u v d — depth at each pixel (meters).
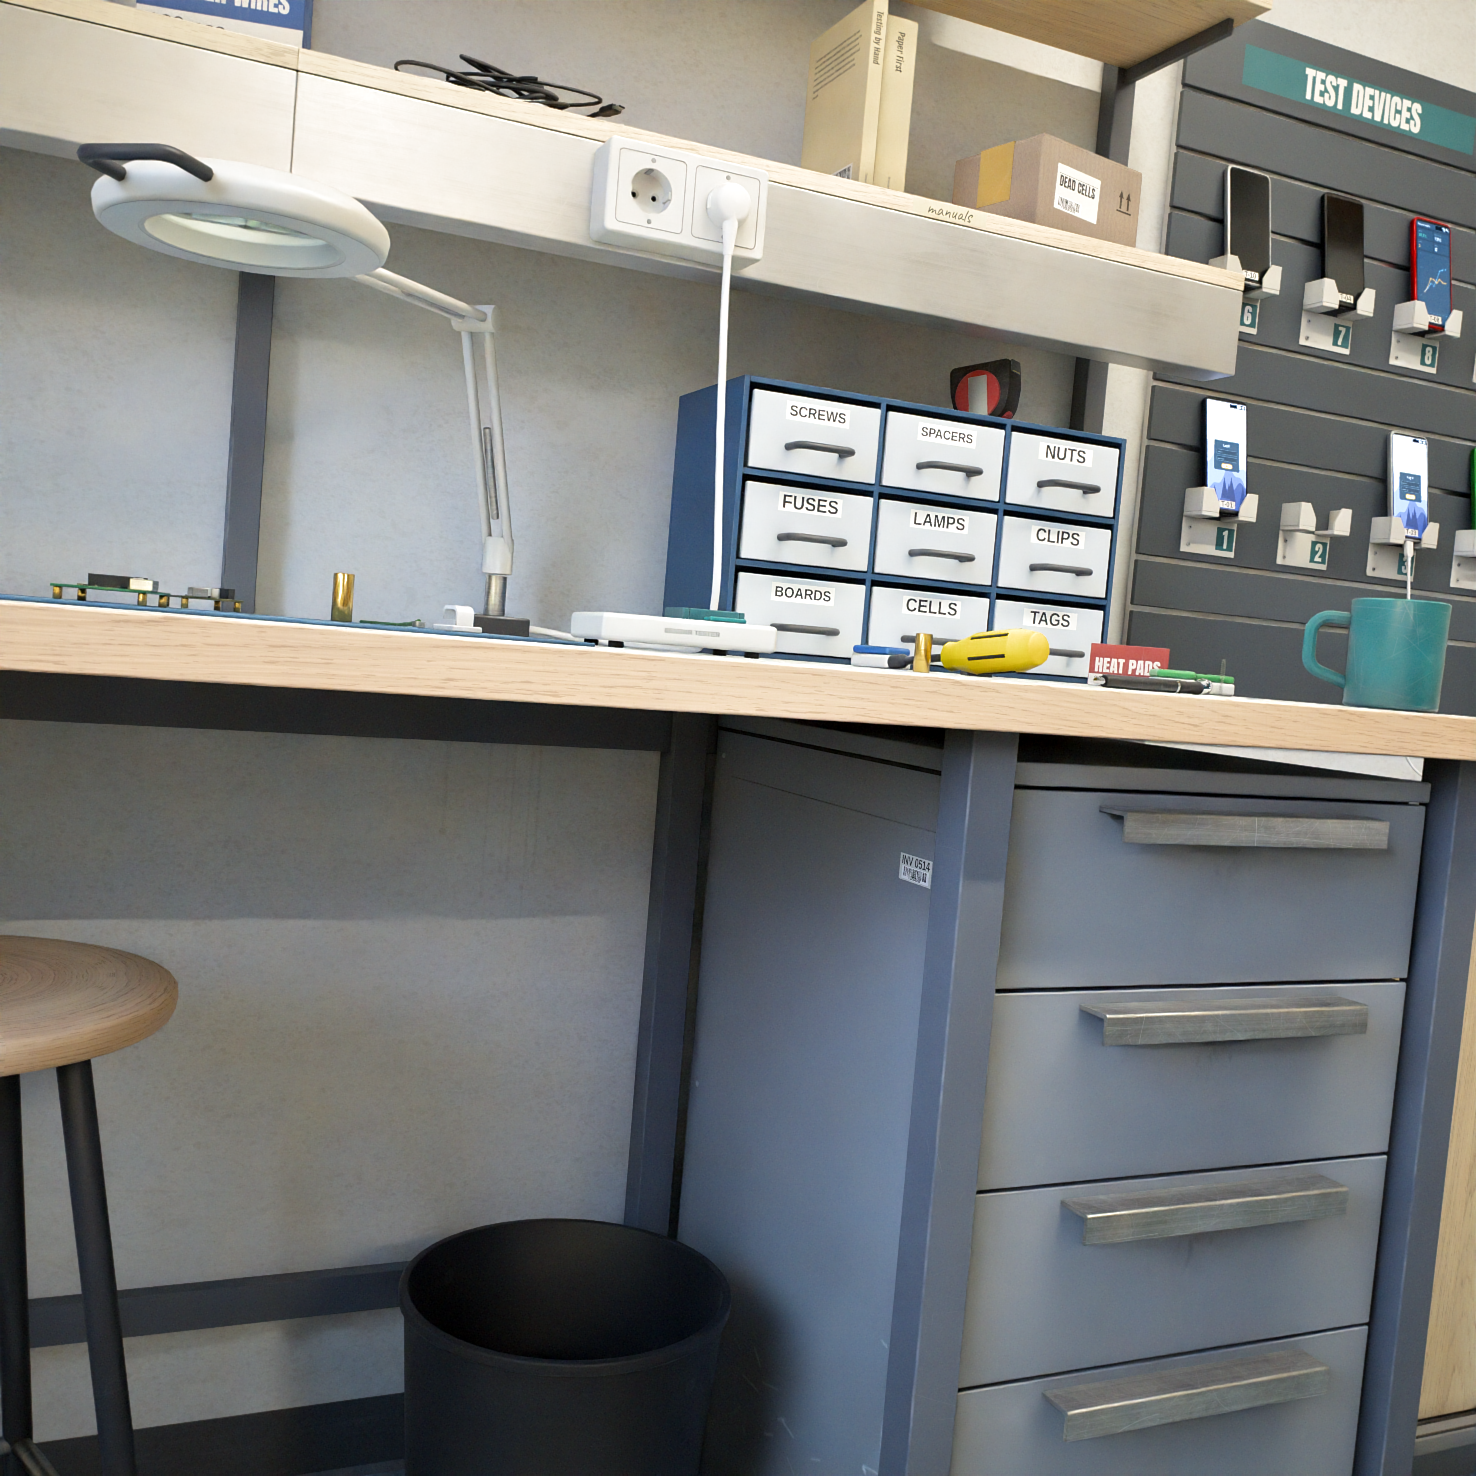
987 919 1.064
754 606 1.418
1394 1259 1.291
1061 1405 1.131
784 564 1.429
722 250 1.293
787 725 1.428
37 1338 1.364
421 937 1.531
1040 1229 1.135
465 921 1.549
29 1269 1.402
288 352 1.425
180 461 1.393
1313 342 1.934
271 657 0.808
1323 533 1.951
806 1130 1.351
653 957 1.590
